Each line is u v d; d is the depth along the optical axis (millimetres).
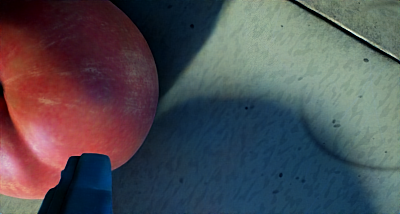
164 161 315
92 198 181
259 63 300
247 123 302
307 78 294
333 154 291
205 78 308
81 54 252
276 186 299
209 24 306
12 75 253
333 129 291
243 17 301
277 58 297
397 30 282
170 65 313
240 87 303
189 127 311
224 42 304
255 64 300
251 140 302
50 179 267
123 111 262
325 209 293
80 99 250
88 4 265
